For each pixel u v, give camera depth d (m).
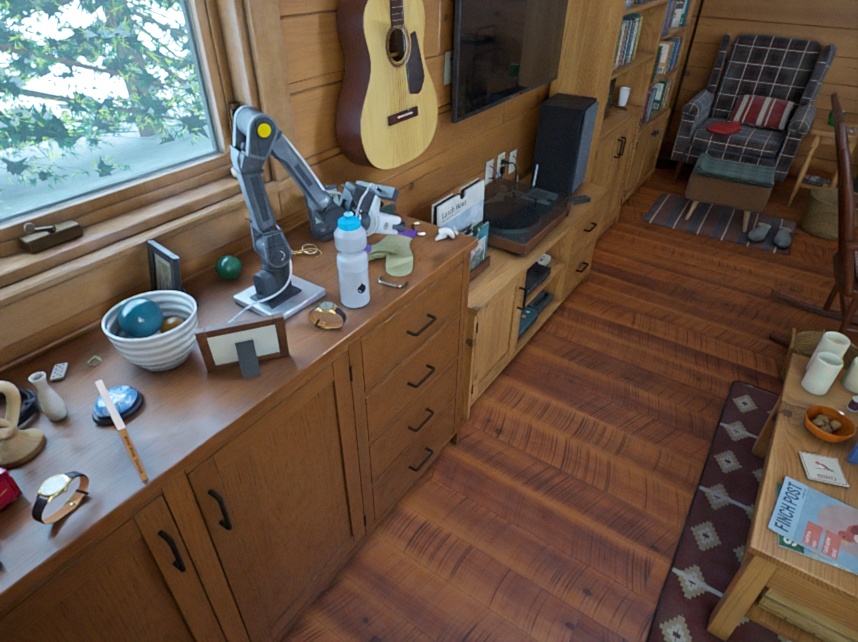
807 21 4.151
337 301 1.371
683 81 4.794
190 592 1.131
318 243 1.618
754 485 2.052
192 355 1.191
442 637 1.601
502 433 2.249
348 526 1.651
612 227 3.825
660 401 2.419
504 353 2.436
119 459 0.959
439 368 1.794
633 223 3.883
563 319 2.914
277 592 1.437
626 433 2.262
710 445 2.209
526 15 2.280
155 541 0.999
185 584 1.109
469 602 1.685
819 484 1.503
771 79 4.301
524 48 2.364
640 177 4.132
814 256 3.530
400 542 1.844
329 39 1.559
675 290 3.168
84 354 1.187
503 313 2.249
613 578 1.756
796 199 4.280
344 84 1.573
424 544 1.840
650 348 2.725
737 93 4.454
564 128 2.605
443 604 1.679
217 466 1.069
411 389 1.673
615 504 1.981
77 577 0.885
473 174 2.550
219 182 1.471
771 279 3.288
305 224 1.720
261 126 1.099
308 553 1.503
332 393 1.332
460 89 2.054
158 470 0.941
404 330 1.509
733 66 4.413
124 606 1.002
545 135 2.665
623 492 2.025
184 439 0.998
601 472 2.097
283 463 1.262
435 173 2.271
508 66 2.300
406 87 1.664
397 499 1.877
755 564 1.401
